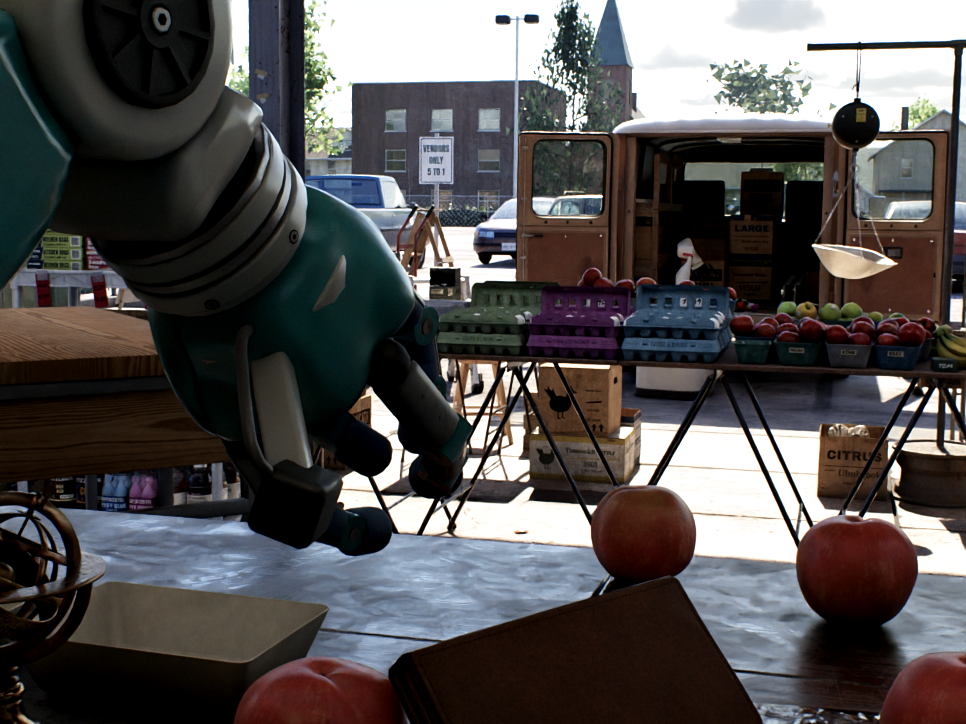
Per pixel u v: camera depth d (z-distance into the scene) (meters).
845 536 0.916
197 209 0.341
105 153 0.311
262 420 0.370
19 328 2.450
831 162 8.869
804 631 0.923
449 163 17.025
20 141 0.290
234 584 1.025
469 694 0.620
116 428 2.061
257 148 0.372
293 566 1.079
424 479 0.470
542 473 6.025
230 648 0.844
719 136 9.049
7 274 0.292
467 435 0.442
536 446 6.019
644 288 4.576
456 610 0.964
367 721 0.603
